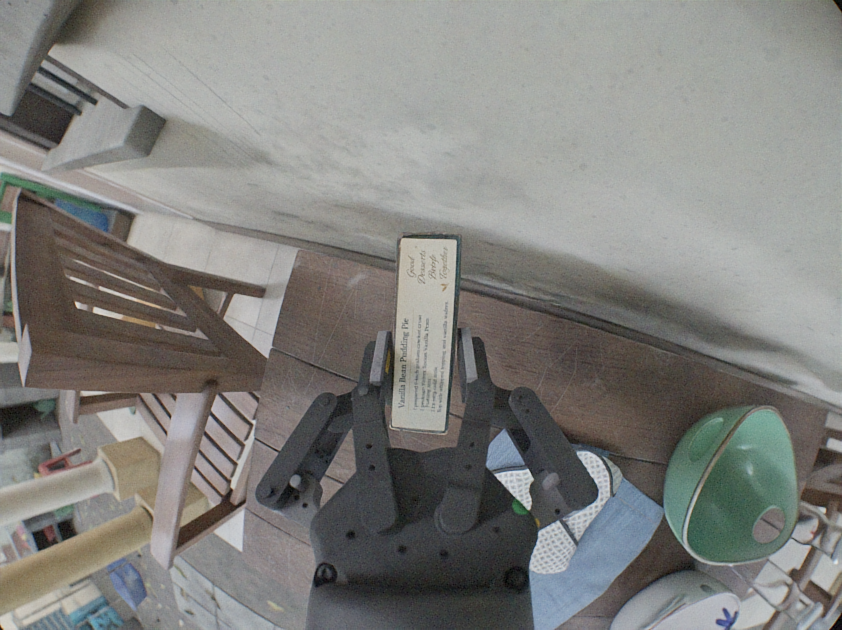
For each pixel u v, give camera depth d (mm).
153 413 618
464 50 110
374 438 106
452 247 147
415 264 150
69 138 252
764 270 155
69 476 610
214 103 186
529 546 74
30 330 102
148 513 746
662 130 106
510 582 66
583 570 262
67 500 548
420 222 412
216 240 1099
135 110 179
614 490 237
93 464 769
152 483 1039
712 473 231
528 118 146
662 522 250
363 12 95
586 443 285
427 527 83
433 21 95
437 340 150
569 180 194
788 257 119
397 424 154
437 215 364
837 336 137
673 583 198
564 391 295
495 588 58
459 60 117
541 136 158
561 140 154
